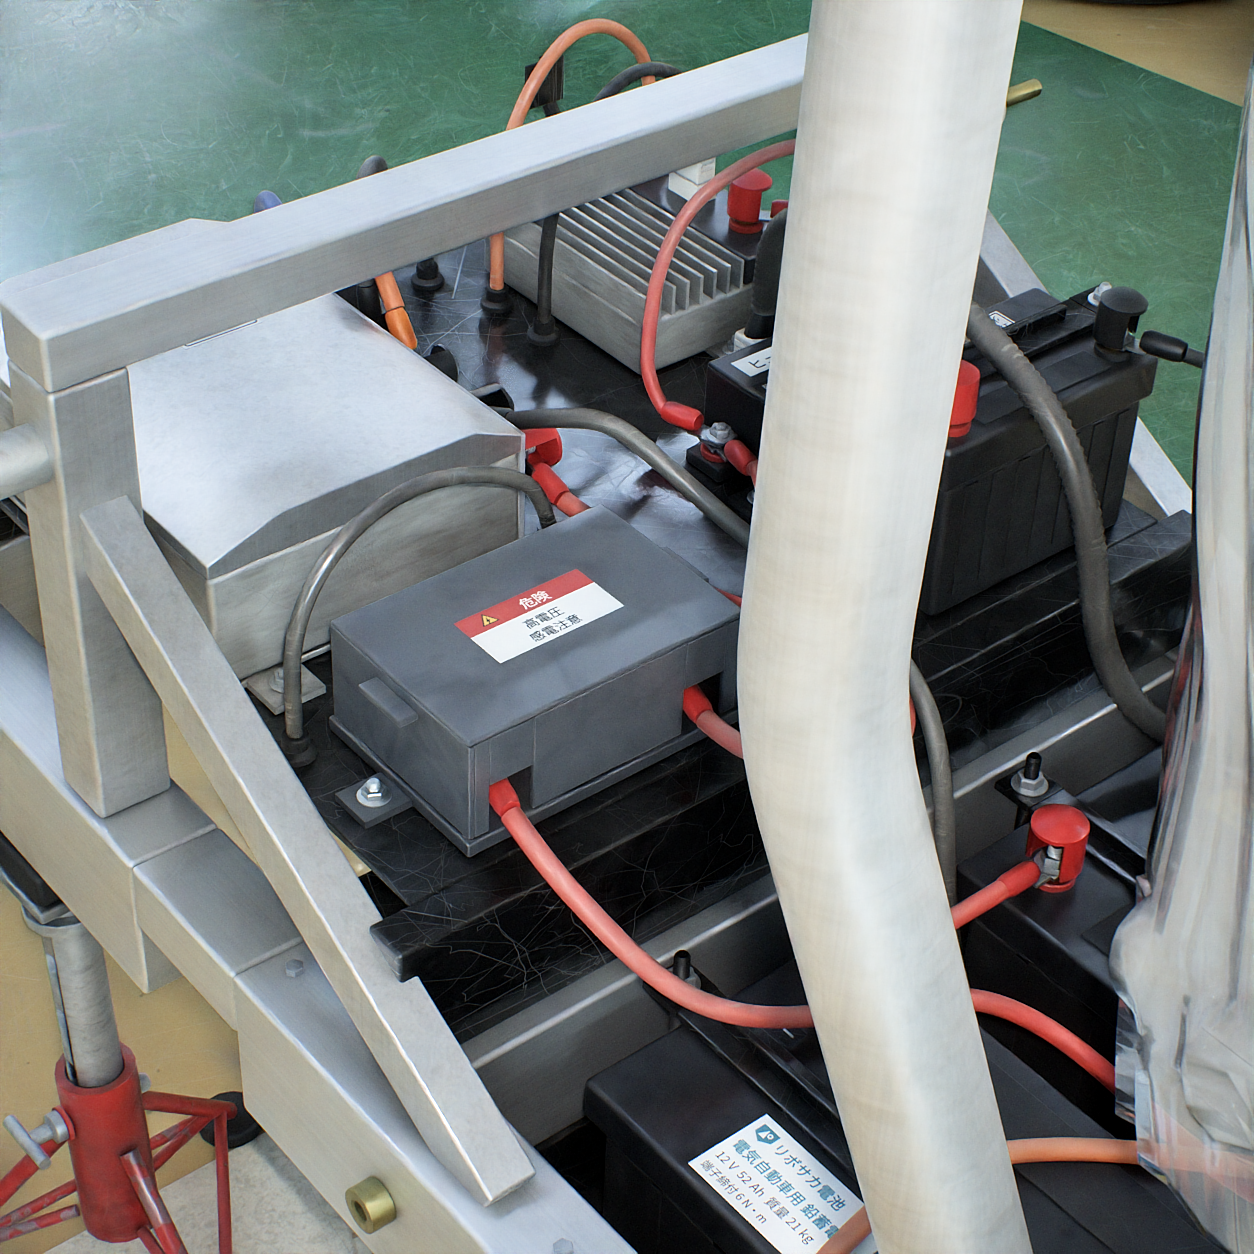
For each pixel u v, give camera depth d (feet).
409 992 3.487
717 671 3.775
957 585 4.078
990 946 4.033
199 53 10.398
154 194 9.277
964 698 4.078
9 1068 5.569
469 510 4.013
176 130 9.754
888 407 1.591
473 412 4.017
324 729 3.821
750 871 3.925
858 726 1.767
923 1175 1.967
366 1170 3.601
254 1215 5.204
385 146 9.611
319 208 3.758
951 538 4.003
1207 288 8.598
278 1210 5.215
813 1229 3.429
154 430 3.925
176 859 3.939
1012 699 4.180
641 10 10.753
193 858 3.942
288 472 3.827
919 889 1.862
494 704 3.550
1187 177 9.335
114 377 3.566
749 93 4.119
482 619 3.703
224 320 3.642
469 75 10.179
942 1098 1.937
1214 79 10.111
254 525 3.739
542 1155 3.848
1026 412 3.970
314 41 10.494
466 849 3.597
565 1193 3.443
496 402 4.234
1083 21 10.632
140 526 3.673
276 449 3.875
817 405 1.601
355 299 4.442
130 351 3.560
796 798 1.807
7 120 9.851
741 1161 3.519
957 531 4.004
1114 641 4.076
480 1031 3.671
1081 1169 3.523
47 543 3.726
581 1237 3.385
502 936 3.586
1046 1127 3.582
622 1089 3.618
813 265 1.549
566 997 3.744
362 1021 3.512
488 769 3.539
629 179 4.032
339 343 4.126
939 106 1.455
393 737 3.665
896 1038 1.903
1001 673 4.114
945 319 1.563
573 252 4.659
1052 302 4.245
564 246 4.675
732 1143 3.544
